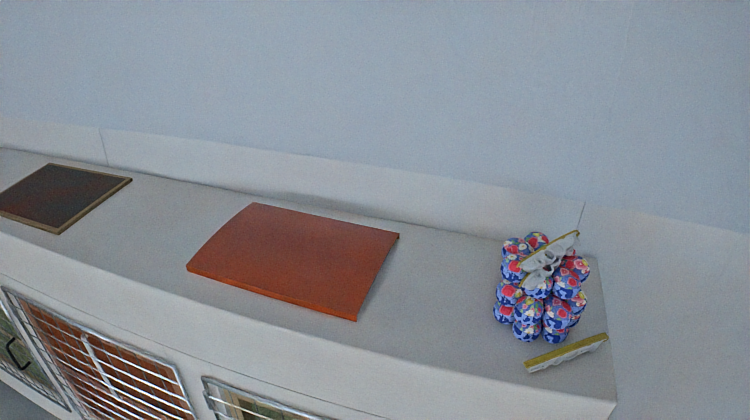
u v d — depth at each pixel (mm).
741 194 565
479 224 746
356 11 622
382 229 768
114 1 728
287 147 782
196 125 820
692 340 724
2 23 842
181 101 801
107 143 928
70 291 734
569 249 563
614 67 548
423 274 669
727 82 499
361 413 621
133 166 937
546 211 694
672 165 585
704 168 569
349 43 651
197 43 727
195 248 711
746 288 636
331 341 556
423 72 641
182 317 637
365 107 700
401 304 614
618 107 573
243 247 687
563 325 518
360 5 615
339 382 595
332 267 651
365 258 670
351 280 629
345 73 680
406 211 778
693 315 697
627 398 846
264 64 711
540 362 500
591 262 694
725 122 526
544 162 654
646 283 698
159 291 623
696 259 645
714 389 763
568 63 567
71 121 929
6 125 1031
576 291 521
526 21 557
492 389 511
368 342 555
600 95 574
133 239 727
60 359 927
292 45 679
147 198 844
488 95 626
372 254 679
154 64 779
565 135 621
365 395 593
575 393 482
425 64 633
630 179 619
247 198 848
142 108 840
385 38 631
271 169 821
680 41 499
